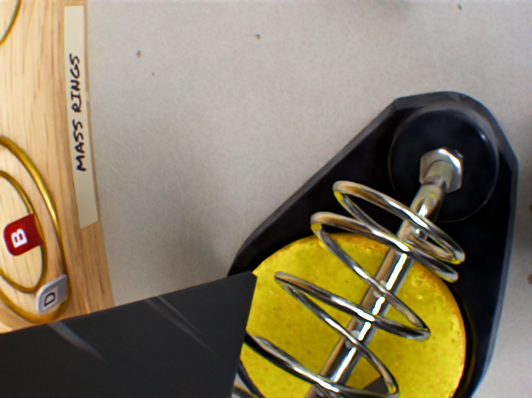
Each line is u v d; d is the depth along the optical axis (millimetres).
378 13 114
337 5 118
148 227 170
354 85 123
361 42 119
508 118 107
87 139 166
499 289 112
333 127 129
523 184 110
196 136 149
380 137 115
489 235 109
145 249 174
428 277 119
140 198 167
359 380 135
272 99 135
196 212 158
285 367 55
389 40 115
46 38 145
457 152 97
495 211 107
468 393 123
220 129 145
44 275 200
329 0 119
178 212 161
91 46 158
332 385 53
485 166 94
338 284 129
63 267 188
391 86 119
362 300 78
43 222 192
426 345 122
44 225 192
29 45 167
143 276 178
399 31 113
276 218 135
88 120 166
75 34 151
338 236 129
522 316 119
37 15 161
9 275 221
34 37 164
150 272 176
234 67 137
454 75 111
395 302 73
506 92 106
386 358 129
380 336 128
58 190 163
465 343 126
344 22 119
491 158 93
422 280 118
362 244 124
